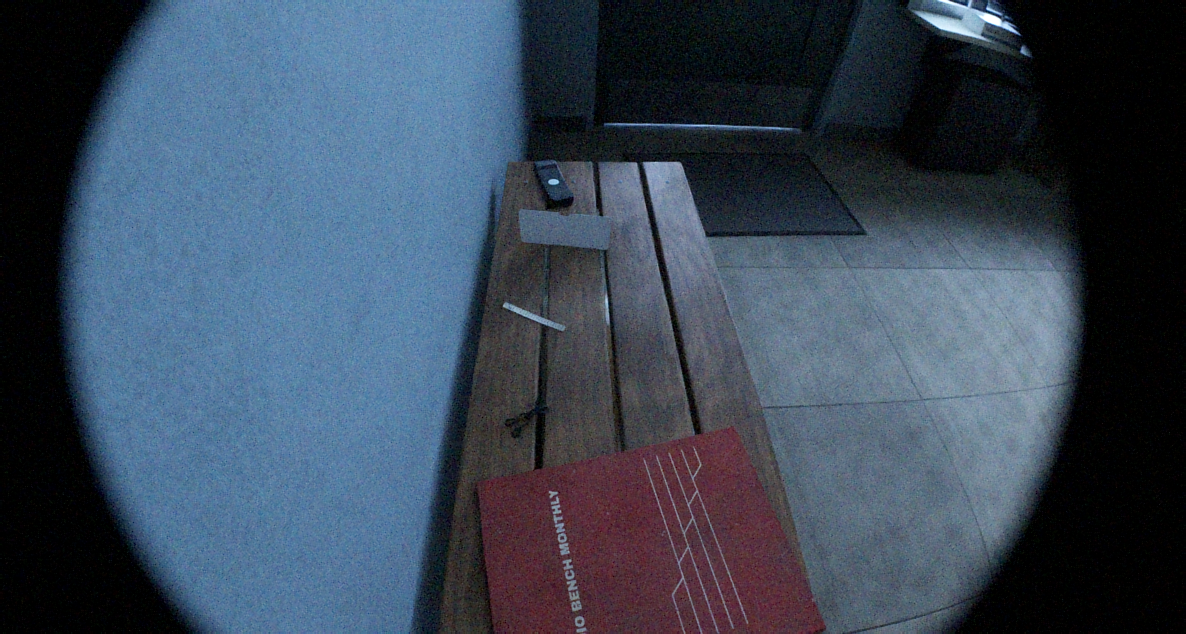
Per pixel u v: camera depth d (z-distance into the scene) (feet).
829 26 5.098
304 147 0.710
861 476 2.839
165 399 0.429
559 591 1.176
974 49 4.989
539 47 5.216
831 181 5.294
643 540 1.271
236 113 0.540
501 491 1.366
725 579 1.193
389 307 1.093
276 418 0.634
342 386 0.848
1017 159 6.045
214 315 0.512
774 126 6.124
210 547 0.472
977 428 3.039
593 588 1.182
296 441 0.684
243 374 0.564
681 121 6.079
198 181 0.480
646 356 1.744
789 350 3.564
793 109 5.924
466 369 1.951
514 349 1.761
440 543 1.490
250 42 0.553
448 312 1.652
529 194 2.482
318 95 0.745
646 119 6.057
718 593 1.168
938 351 3.546
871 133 5.958
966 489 2.725
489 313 1.887
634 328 1.839
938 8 4.525
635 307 1.918
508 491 1.366
